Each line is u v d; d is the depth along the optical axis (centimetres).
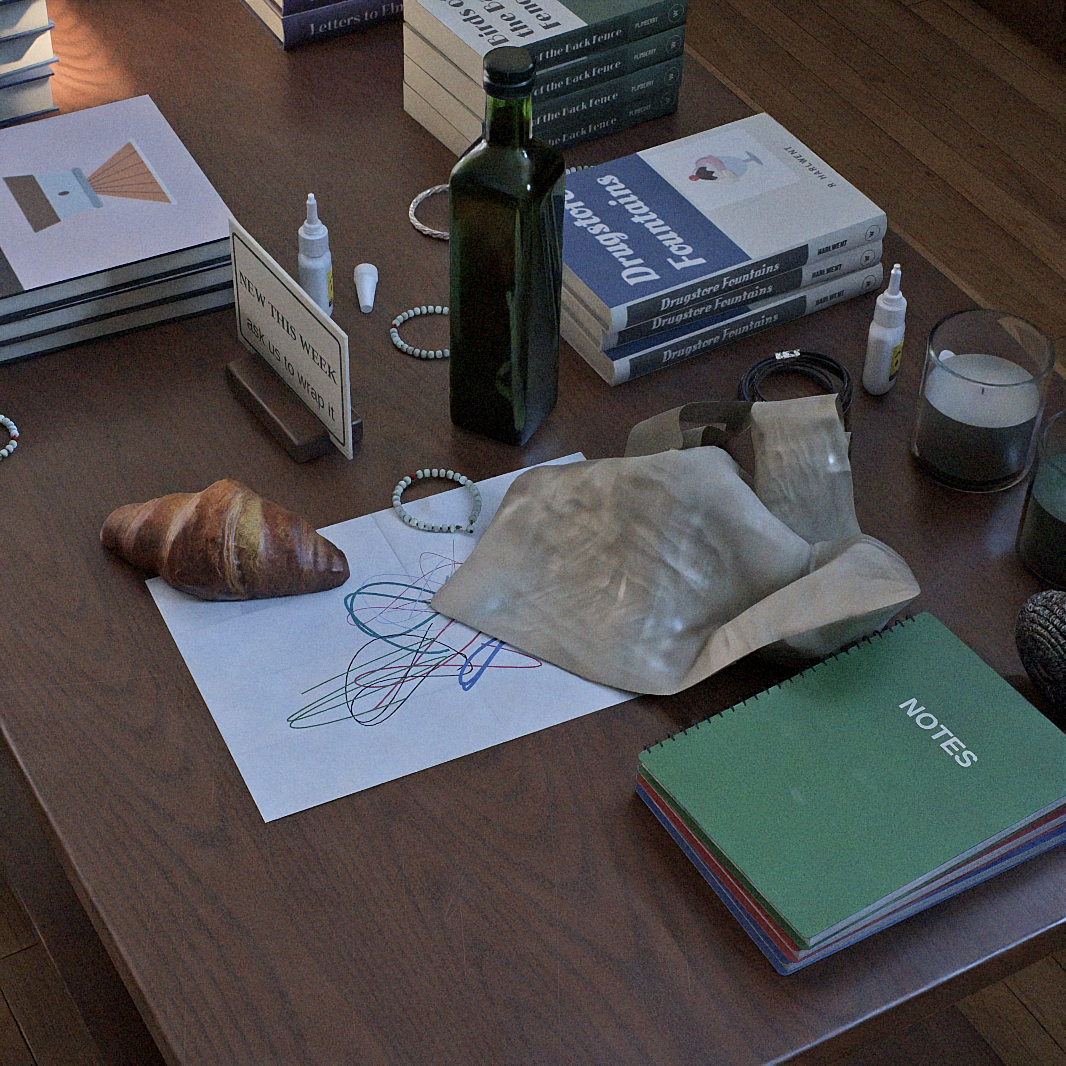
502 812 126.8
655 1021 116.8
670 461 135.0
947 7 341.0
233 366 152.4
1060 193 305.4
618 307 150.3
